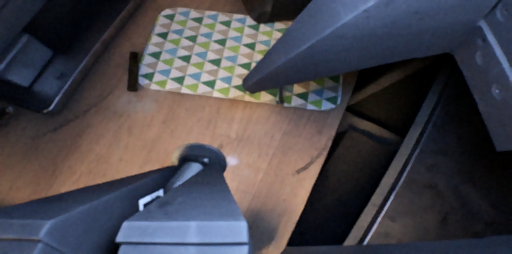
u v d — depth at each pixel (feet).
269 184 0.951
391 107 3.900
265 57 0.335
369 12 0.216
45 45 0.940
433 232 0.982
